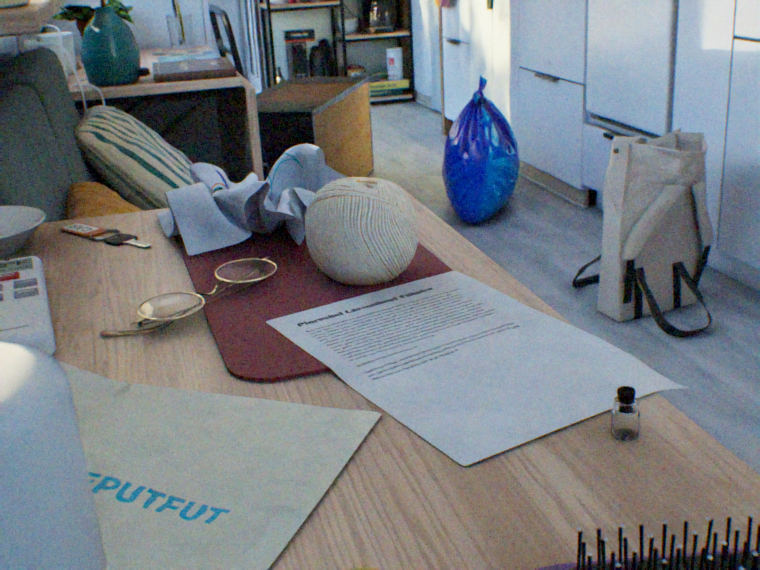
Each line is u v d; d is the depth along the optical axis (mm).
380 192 626
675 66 2867
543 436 446
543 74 3774
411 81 6122
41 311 584
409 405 481
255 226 761
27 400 150
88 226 818
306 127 3443
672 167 2393
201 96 2098
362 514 393
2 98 1232
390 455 437
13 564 149
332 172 794
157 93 2054
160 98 2075
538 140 3915
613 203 2524
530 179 4071
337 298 623
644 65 3022
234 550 371
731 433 1994
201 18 2829
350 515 393
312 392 502
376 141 5029
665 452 427
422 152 4718
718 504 387
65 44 2240
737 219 2674
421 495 404
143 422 464
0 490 145
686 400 2141
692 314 2606
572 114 3580
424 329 566
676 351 2387
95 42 2011
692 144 2504
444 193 3952
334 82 4082
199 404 490
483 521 384
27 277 646
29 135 1161
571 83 3552
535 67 3843
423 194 3954
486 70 4367
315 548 373
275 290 644
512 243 3276
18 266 668
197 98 2097
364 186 627
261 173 2173
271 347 553
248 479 421
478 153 3400
